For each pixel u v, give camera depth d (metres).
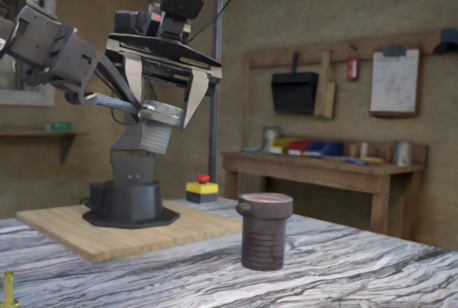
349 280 0.714
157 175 3.525
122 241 0.823
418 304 0.628
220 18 1.381
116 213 0.953
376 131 2.159
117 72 0.452
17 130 2.716
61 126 2.918
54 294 0.615
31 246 0.828
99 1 3.173
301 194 2.502
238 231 0.979
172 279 0.690
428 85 1.970
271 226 0.734
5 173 2.844
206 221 1.006
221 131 2.965
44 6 0.412
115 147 0.974
